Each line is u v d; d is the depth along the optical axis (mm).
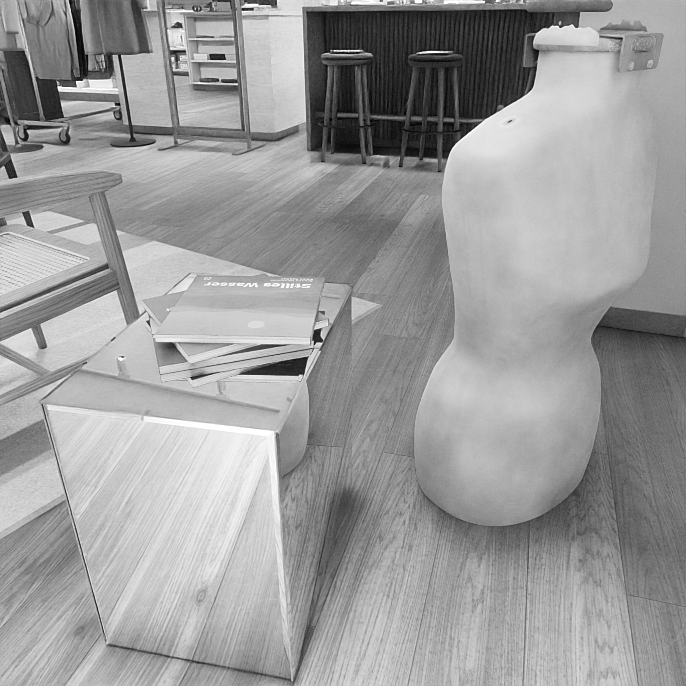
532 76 3705
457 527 1190
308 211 3123
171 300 971
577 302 973
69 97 7417
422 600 1042
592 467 1345
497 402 1097
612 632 986
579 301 972
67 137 4802
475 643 970
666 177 1713
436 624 1001
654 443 1418
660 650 957
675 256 1792
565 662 941
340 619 1010
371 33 4317
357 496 1269
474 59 4158
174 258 2511
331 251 2590
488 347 1086
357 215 3054
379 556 1128
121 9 4295
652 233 1787
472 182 901
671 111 1642
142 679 921
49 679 922
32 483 1302
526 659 945
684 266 1795
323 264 2455
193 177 3803
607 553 1130
